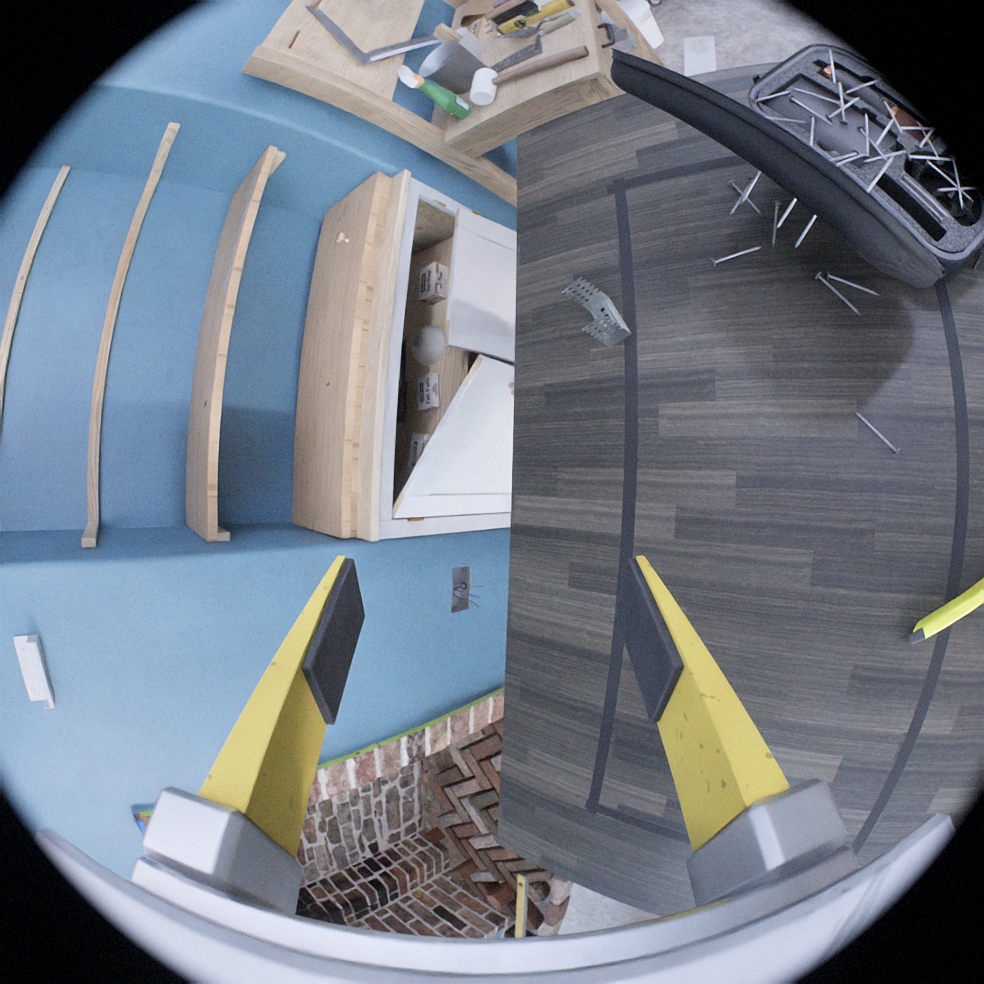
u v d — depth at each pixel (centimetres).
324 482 105.4
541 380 60.8
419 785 222.0
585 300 55.6
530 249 61.4
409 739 112.1
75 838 38.3
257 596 81.6
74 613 51.1
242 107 59.9
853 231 15.6
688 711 6.2
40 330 60.9
